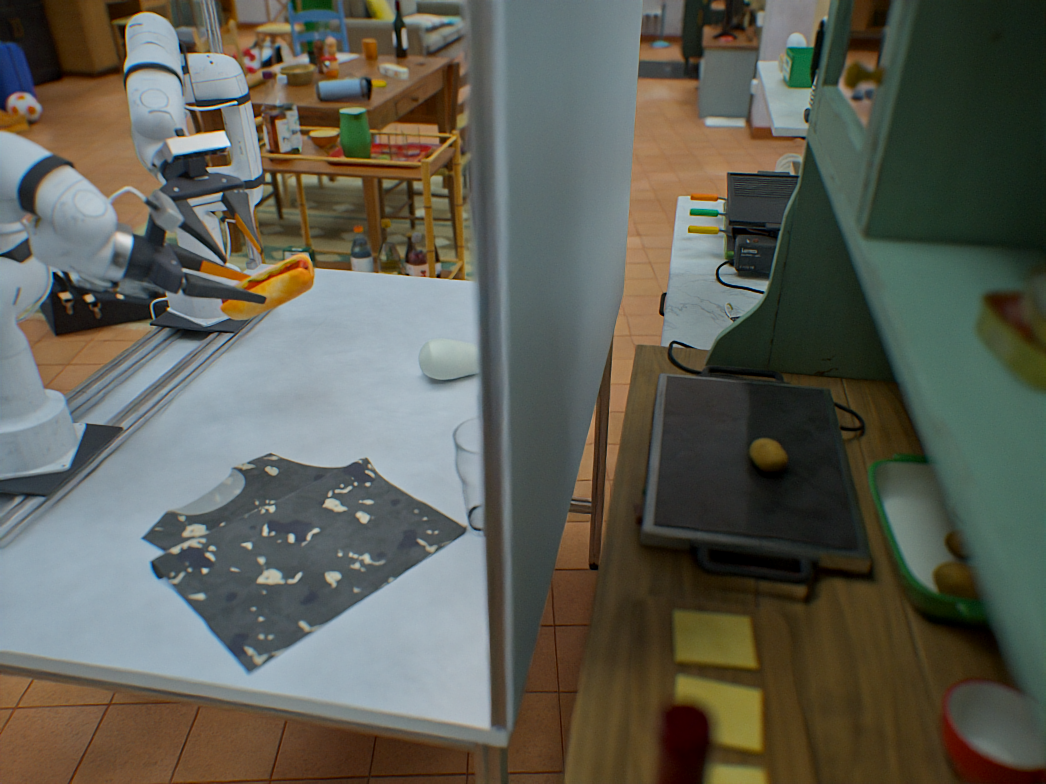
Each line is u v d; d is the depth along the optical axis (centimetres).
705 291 172.9
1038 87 67.7
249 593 106.7
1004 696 74.3
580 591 218.8
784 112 243.1
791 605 90.6
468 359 151.6
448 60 483.1
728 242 187.3
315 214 479.3
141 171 552.3
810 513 98.3
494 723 89.0
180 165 127.5
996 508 42.6
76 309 344.8
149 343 160.2
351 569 110.4
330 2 855.8
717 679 80.0
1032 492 43.8
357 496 123.8
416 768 174.8
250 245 199.5
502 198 59.9
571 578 223.0
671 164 570.9
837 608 90.3
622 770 73.5
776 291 128.2
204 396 149.2
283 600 105.4
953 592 89.1
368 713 92.3
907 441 117.9
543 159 73.1
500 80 55.8
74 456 126.9
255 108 382.2
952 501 46.1
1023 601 37.1
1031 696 35.2
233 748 179.2
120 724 184.6
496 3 53.6
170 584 108.5
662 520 97.1
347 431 139.4
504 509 74.2
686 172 554.2
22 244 120.9
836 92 104.1
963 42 67.0
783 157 316.7
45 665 99.3
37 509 119.9
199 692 96.3
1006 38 66.4
